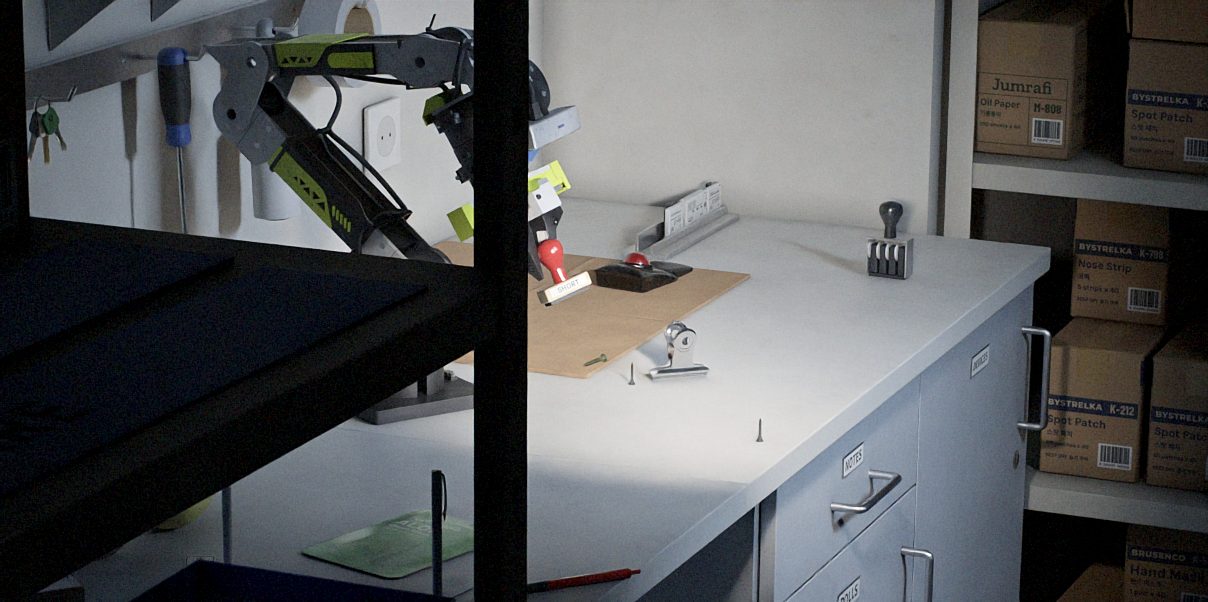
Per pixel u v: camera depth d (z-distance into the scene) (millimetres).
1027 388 4164
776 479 3219
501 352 1879
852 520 3533
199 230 3552
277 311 1789
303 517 3030
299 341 1728
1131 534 4387
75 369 1670
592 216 4265
